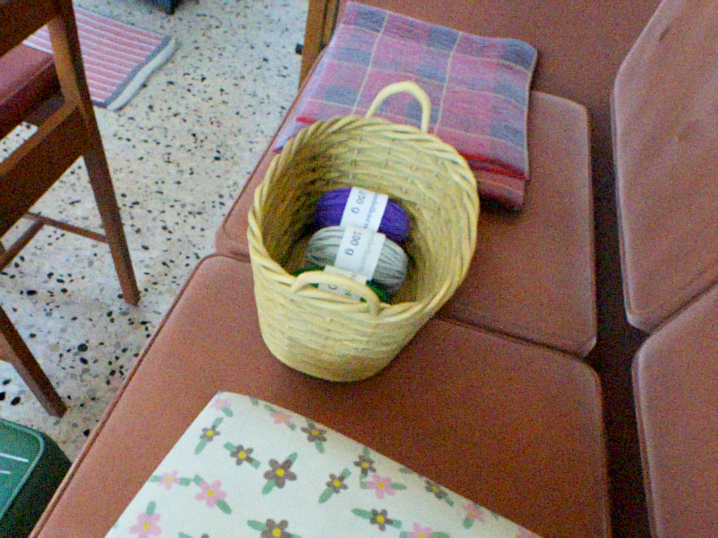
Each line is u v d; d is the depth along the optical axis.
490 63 0.776
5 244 1.128
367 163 0.510
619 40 0.772
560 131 0.754
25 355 0.734
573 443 0.455
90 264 1.125
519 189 0.627
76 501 0.385
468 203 0.417
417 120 0.664
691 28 0.597
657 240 0.503
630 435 0.604
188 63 1.649
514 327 0.559
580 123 0.785
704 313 0.400
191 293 0.516
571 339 0.551
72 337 1.011
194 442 0.283
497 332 0.564
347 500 0.262
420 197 0.507
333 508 0.258
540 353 0.521
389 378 0.472
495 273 0.572
